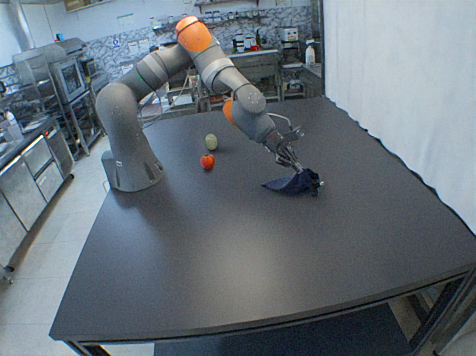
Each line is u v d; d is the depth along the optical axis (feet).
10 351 4.514
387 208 2.977
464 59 2.274
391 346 3.493
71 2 11.935
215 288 2.393
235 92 3.108
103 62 14.571
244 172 3.960
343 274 2.348
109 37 13.881
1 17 8.918
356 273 2.334
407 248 2.463
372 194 3.218
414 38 2.932
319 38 13.377
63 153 9.756
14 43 9.685
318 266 2.464
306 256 2.583
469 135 2.378
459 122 2.493
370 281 2.238
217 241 2.887
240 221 3.111
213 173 4.032
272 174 3.836
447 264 2.214
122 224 3.273
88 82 12.851
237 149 4.575
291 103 6.182
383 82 3.880
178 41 3.409
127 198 3.738
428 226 2.647
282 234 2.867
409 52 3.091
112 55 14.440
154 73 3.378
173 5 13.453
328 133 4.714
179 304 2.279
